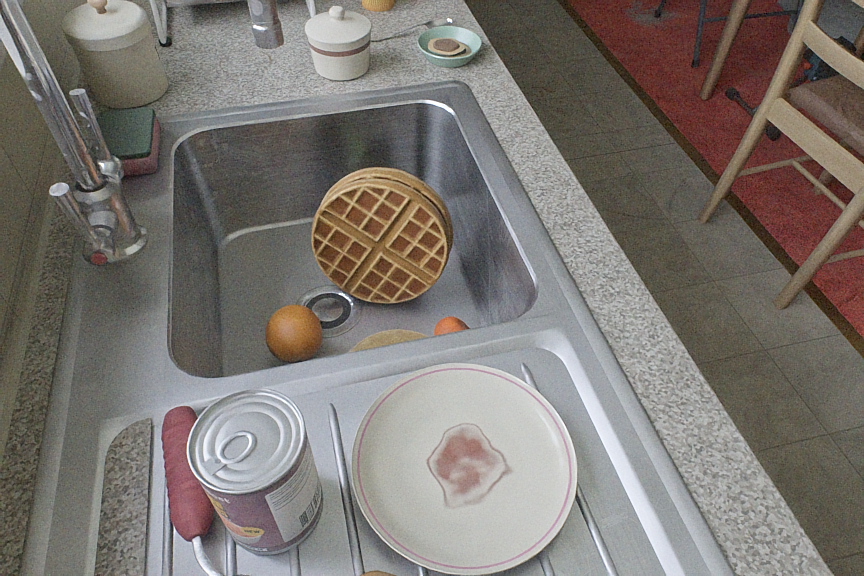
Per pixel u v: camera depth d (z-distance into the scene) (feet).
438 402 1.804
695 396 1.849
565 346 1.955
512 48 8.910
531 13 9.602
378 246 2.624
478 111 2.780
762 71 8.553
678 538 1.572
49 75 1.736
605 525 1.611
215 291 2.756
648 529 1.601
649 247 6.329
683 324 5.689
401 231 2.558
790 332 5.644
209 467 1.321
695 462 1.713
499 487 1.647
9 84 2.220
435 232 2.545
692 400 1.840
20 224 2.093
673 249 6.314
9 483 1.657
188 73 2.978
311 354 2.491
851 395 5.225
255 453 1.346
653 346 1.965
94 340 1.948
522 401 1.792
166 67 3.009
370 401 1.839
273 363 2.576
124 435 1.747
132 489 1.647
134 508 1.614
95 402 1.806
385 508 1.590
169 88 2.891
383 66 3.045
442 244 2.572
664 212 6.676
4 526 1.585
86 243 1.899
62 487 1.642
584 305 2.054
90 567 1.517
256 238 3.052
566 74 8.469
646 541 1.586
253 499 1.312
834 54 4.766
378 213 2.528
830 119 5.191
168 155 2.556
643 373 1.899
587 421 1.805
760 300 5.886
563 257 2.215
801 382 5.301
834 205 6.778
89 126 2.108
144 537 1.567
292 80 2.952
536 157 2.589
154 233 2.260
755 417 5.077
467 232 2.810
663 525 1.592
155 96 2.809
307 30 2.846
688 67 8.614
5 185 2.041
